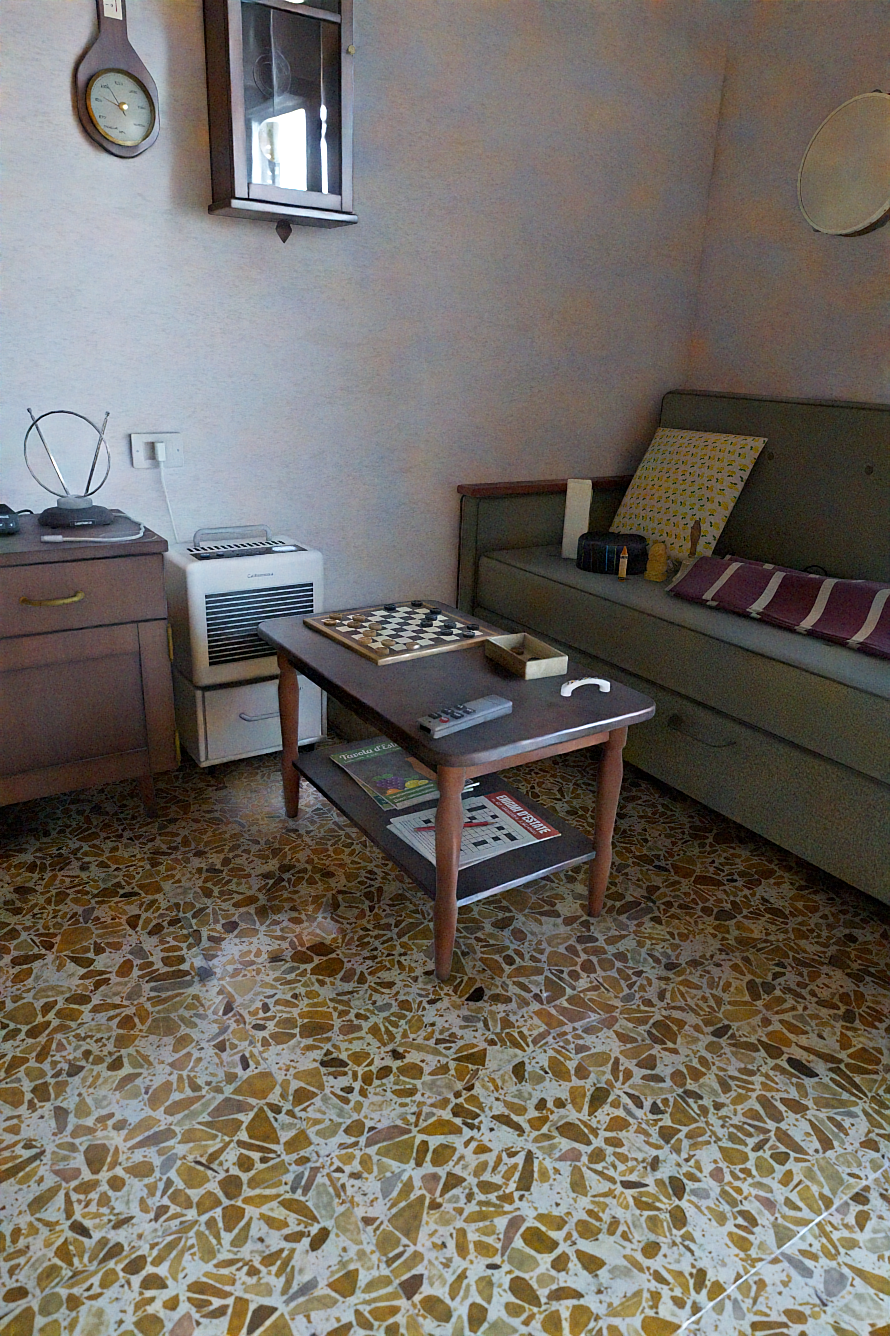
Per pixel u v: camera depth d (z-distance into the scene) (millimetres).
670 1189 1118
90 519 1782
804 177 2388
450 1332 945
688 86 2575
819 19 2366
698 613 1994
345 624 1803
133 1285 979
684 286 2799
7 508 1729
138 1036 1327
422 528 2533
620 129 2492
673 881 1776
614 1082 1279
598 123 2447
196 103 1890
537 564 2390
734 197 2667
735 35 2580
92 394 1951
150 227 1913
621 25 2394
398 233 2226
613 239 2593
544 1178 1126
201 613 1956
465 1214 1075
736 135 2629
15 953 1492
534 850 1595
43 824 1886
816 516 2349
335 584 2433
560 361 2622
